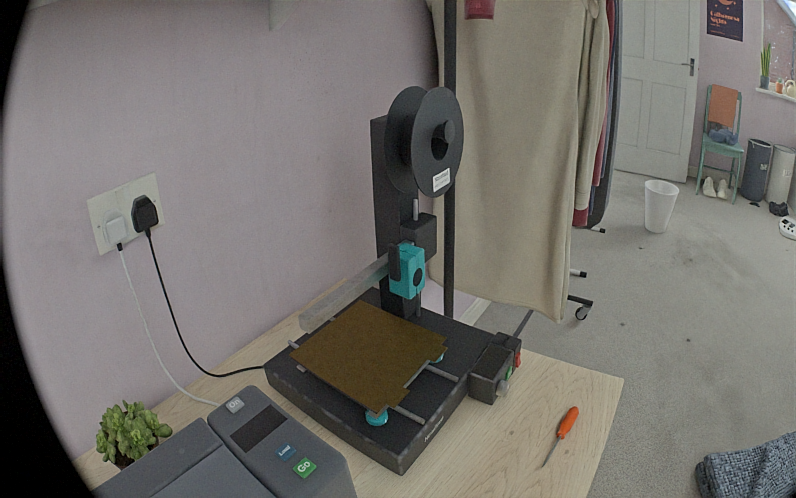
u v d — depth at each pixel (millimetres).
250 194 756
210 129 651
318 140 900
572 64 936
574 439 570
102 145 460
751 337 1516
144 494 271
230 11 635
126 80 482
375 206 738
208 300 688
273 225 820
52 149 373
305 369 624
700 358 1479
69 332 407
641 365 1513
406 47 1120
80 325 430
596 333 1739
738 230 2557
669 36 3185
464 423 619
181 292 630
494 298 1239
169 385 602
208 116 643
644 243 2479
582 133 1056
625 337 1691
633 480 1015
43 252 366
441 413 587
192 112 611
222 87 658
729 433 1067
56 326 382
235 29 655
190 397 598
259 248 794
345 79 940
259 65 722
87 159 437
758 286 1885
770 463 756
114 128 477
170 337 608
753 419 1080
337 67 910
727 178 3433
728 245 2368
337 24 881
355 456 549
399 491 495
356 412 570
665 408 1273
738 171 2911
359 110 1002
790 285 1822
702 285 1987
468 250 1235
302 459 383
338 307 557
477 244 1225
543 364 741
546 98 977
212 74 633
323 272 977
